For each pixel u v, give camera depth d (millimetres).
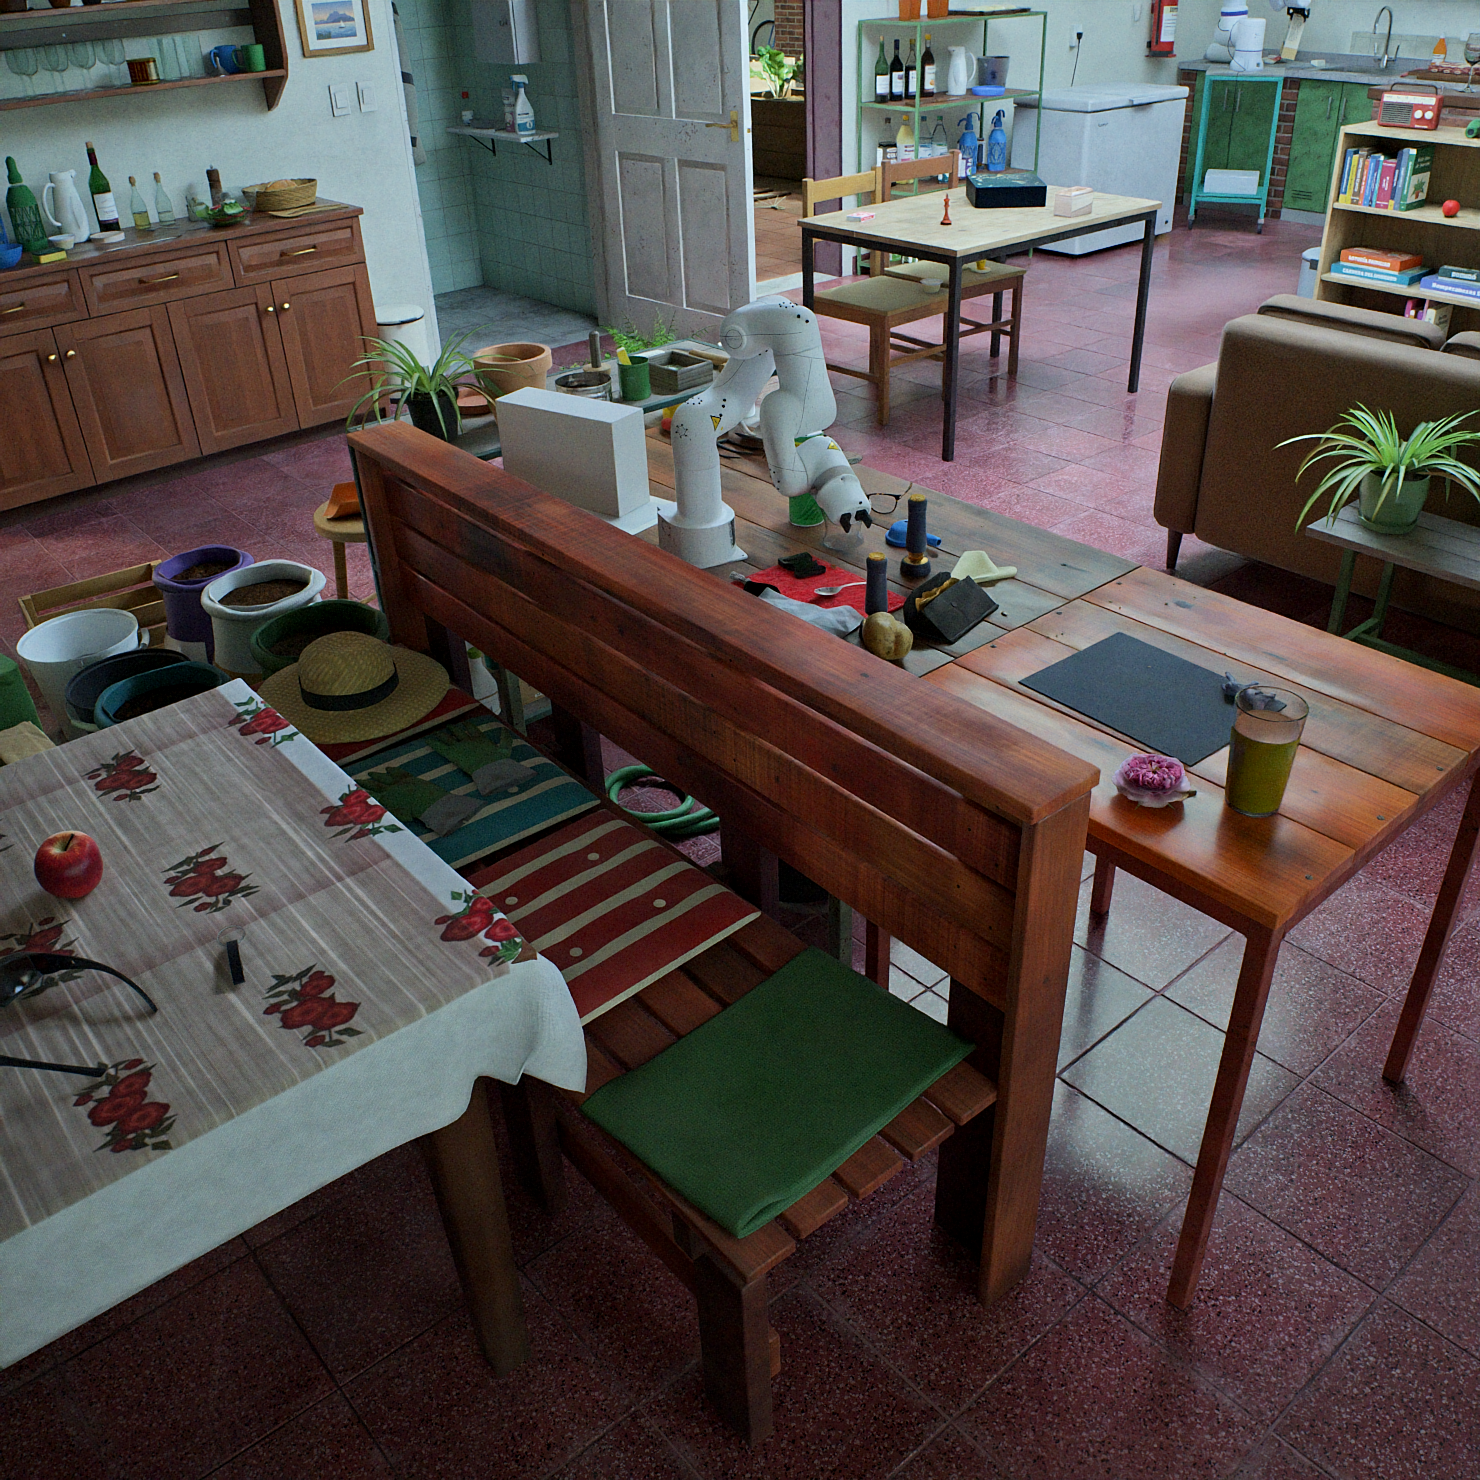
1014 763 1513
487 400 2951
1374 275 5436
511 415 2602
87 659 3189
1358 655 2006
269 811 1725
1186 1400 1782
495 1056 1506
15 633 3917
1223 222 8413
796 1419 1782
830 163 7093
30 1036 1379
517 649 2434
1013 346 5660
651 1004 1857
